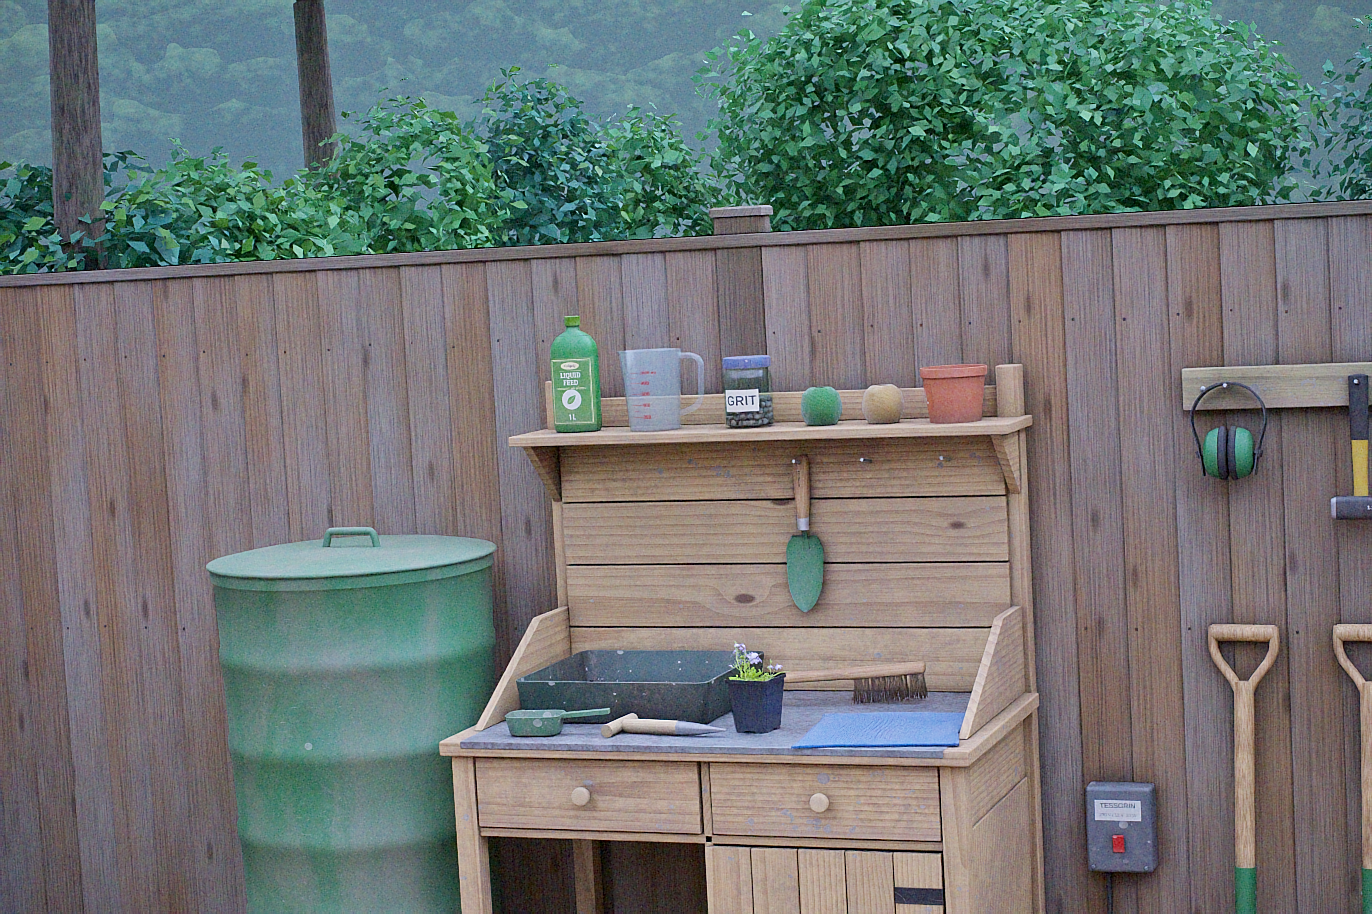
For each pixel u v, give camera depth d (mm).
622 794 4743
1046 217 4963
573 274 5330
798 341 5173
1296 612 4878
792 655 5156
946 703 4932
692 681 5203
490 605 5179
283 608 4946
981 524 4991
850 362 5139
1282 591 4888
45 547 5855
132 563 5779
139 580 5771
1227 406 4857
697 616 5219
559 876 5485
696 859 5371
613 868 5434
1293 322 4824
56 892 5940
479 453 5446
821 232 5123
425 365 5467
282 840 5020
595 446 5259
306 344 5564
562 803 4788
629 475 5239
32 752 5927
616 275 5297
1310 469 4843
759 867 4663
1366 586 4829
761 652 5146
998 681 4808
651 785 4721
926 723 4726
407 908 5017
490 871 5173
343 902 4998
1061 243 4962
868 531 5073
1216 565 4925
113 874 5884
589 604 5300
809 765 4608
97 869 5895
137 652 5799
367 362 5513
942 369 4867
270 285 5582
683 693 4837
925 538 5034
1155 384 4930
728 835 4687
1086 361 4971
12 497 5873
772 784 4637
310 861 5001
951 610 5030
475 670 5097
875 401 4952
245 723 5053
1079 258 4954
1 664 5928
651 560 5242
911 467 5029
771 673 4797
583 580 5299
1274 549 4884
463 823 4863
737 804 4665
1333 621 4859
